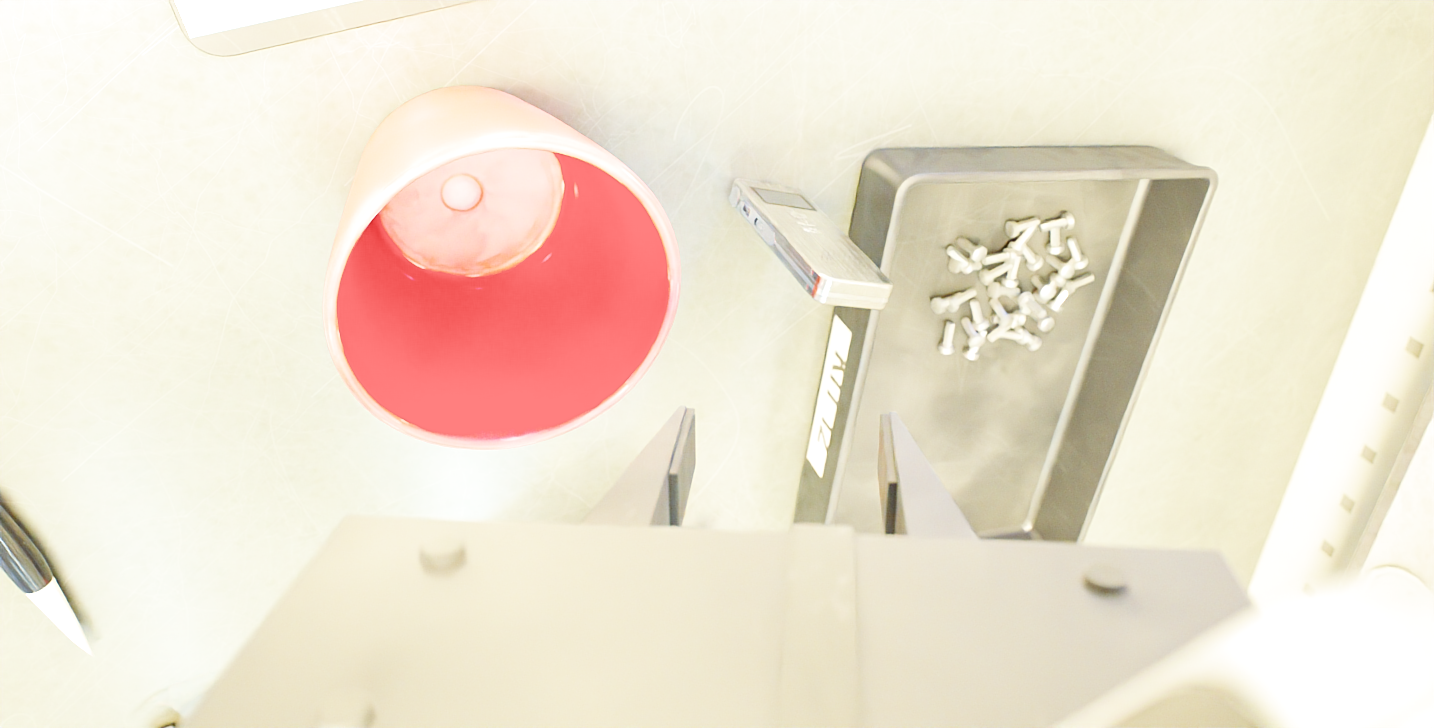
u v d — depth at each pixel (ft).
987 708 0.395
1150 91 1.605
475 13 1.216
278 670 0.417
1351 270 1.982
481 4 1.214
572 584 0.469
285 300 1.314
